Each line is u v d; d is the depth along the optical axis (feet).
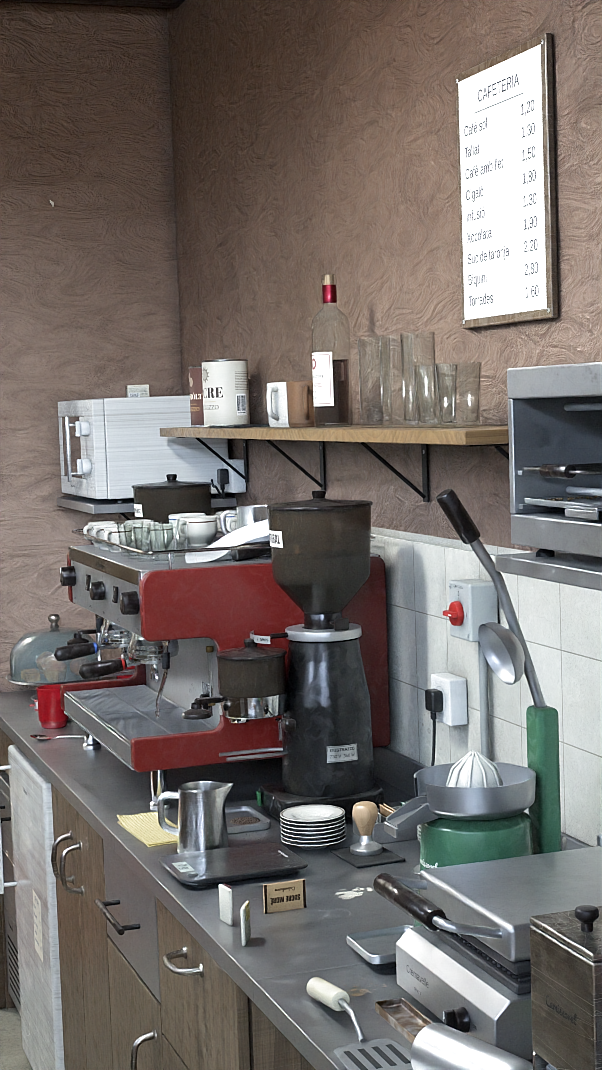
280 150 12.752
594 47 8.201
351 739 10.236
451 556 10.100
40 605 15.546
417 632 10.671
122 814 10.647
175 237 15.741
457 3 9.643
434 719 10.072
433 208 10.130
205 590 10.620
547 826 7.856
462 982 6.627
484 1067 5.971
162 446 14.160
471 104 9.421
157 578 10.513
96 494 14.008
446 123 9.882
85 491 14.407
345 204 11.522
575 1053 5.217
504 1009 6.304
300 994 7.290
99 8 15.373
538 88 8.658
